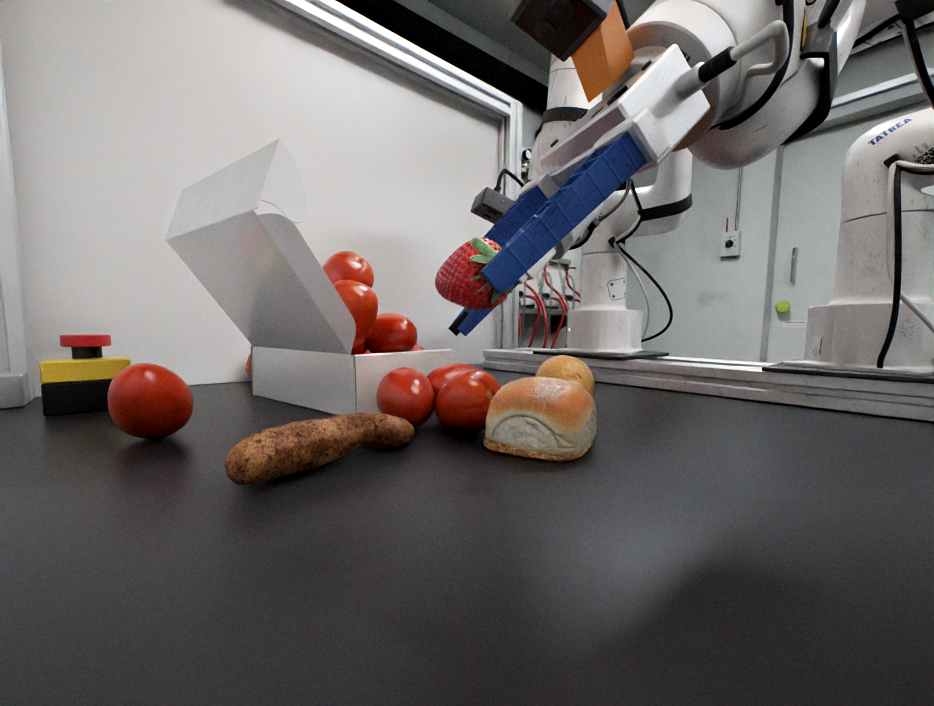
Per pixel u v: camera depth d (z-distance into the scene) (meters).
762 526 0.199
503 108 0.948
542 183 0.268
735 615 0.138
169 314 0.596
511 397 0.307
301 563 0.165
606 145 0.200
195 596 0.144
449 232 0.923
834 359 0.489
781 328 2.421
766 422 0.417
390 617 0.135
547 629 0.130
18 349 0.475
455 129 0.912
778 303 2.370
